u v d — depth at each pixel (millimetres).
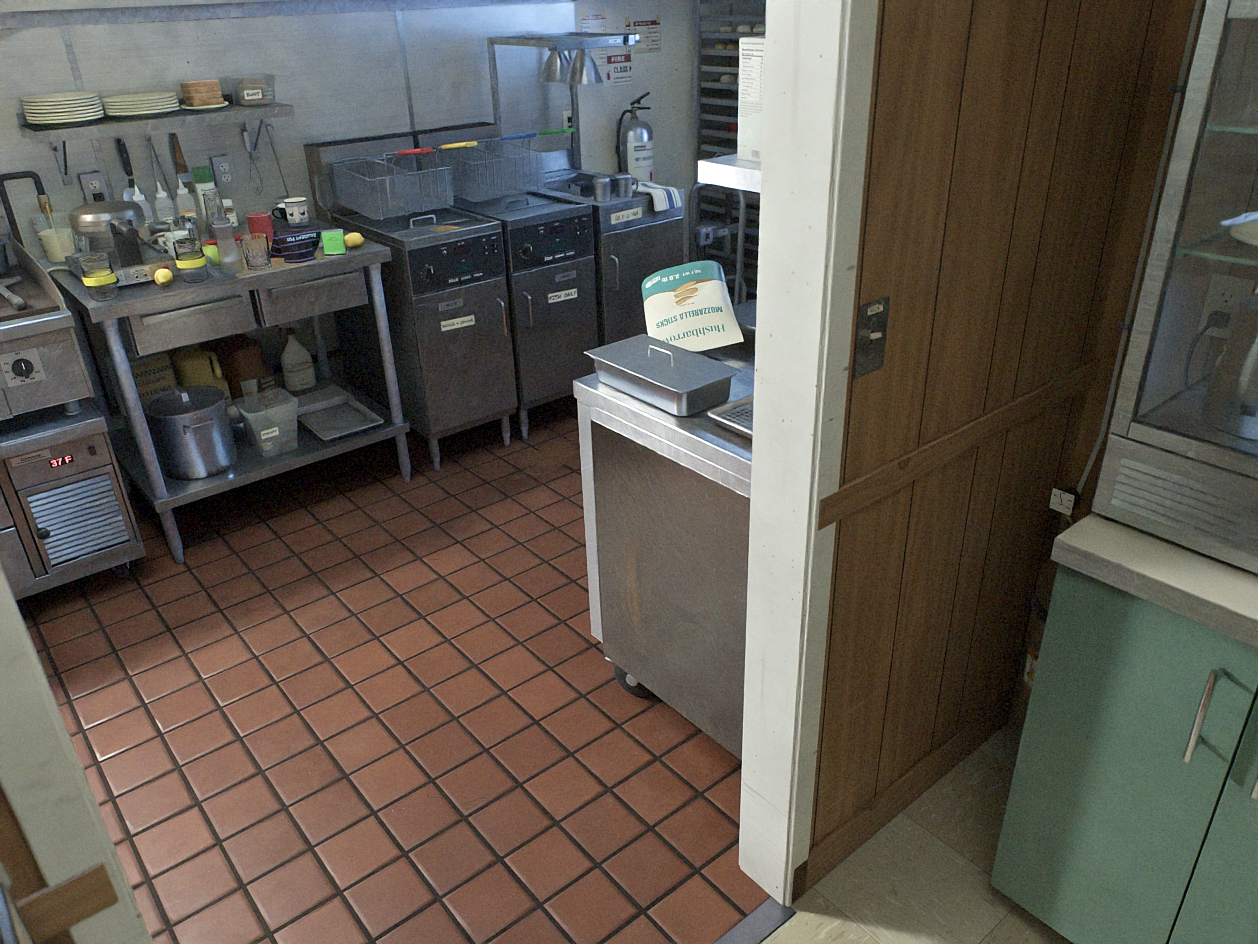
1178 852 1502
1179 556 1411
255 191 3660
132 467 3271
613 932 1900
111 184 3365
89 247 3053
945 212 1467
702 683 2113
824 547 1552
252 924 1939
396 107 3930
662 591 2121
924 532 1782
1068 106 1592
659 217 3943
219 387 3569
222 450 3195
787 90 1275
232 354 3580
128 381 2866
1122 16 1604
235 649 2752
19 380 2639
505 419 3848
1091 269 1852
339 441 3409
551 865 2047
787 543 1569
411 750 2367
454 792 2240
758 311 1457
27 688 811
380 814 2187
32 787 843
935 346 1582
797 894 1940
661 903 1955
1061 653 1554
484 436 3998
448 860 2066
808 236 1327
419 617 2867
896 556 1744
